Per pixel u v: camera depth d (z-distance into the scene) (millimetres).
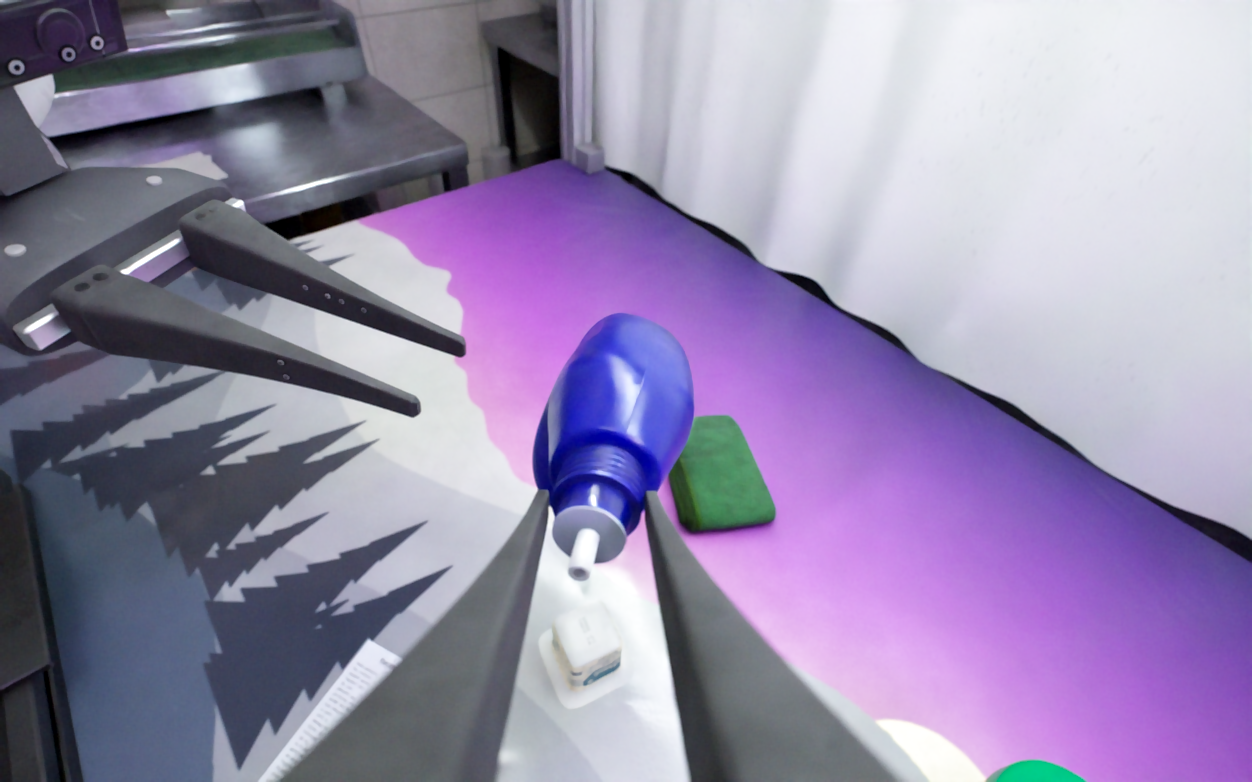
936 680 451
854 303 759
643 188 1356
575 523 163
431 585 485
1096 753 421
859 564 517
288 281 244
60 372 630
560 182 981
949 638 474
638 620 473
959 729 428
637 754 407
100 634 446
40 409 594
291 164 921
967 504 566
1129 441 574
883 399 661
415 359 670
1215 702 450
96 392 613
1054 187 531
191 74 946
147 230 237
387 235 845
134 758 392
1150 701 448
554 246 845
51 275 208
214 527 512
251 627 455
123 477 543
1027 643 475
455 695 79
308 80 1056
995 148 563
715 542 525
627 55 890
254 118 1033
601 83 947
